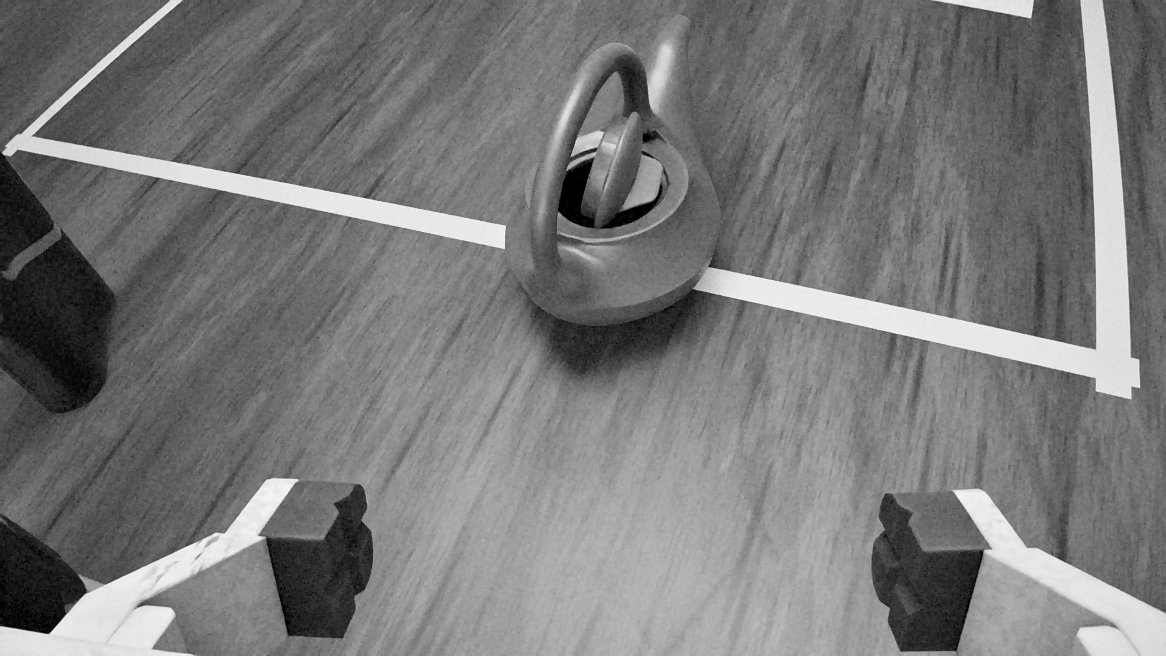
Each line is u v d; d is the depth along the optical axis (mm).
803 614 282
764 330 367
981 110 445
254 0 669
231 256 452
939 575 98
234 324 416
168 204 494
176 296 437
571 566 307
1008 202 397
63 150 562
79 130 577
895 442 321
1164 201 382
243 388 387
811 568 293
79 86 624
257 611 101
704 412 344
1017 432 315
